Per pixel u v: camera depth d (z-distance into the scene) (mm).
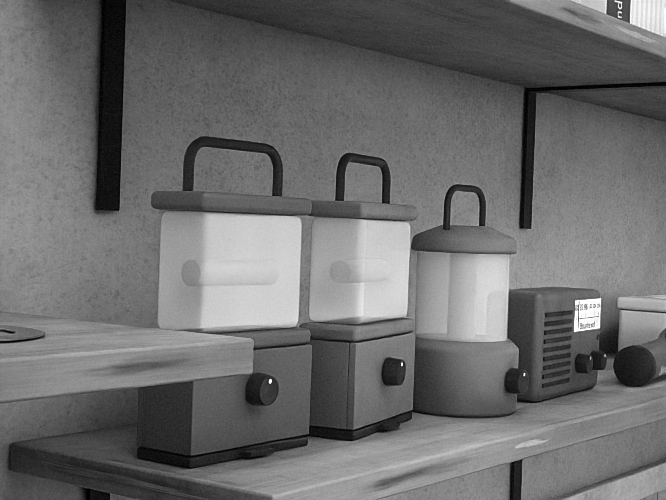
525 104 1398
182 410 757
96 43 875
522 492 1435
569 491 1538
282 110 1048
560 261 1492
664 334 1380
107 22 875
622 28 1050
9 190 818
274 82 1038
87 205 874
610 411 1069
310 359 847
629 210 1656
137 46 907
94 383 577
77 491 877
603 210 1588
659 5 1264
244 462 782
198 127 964
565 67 1216
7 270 819
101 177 876
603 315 1601
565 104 1487
